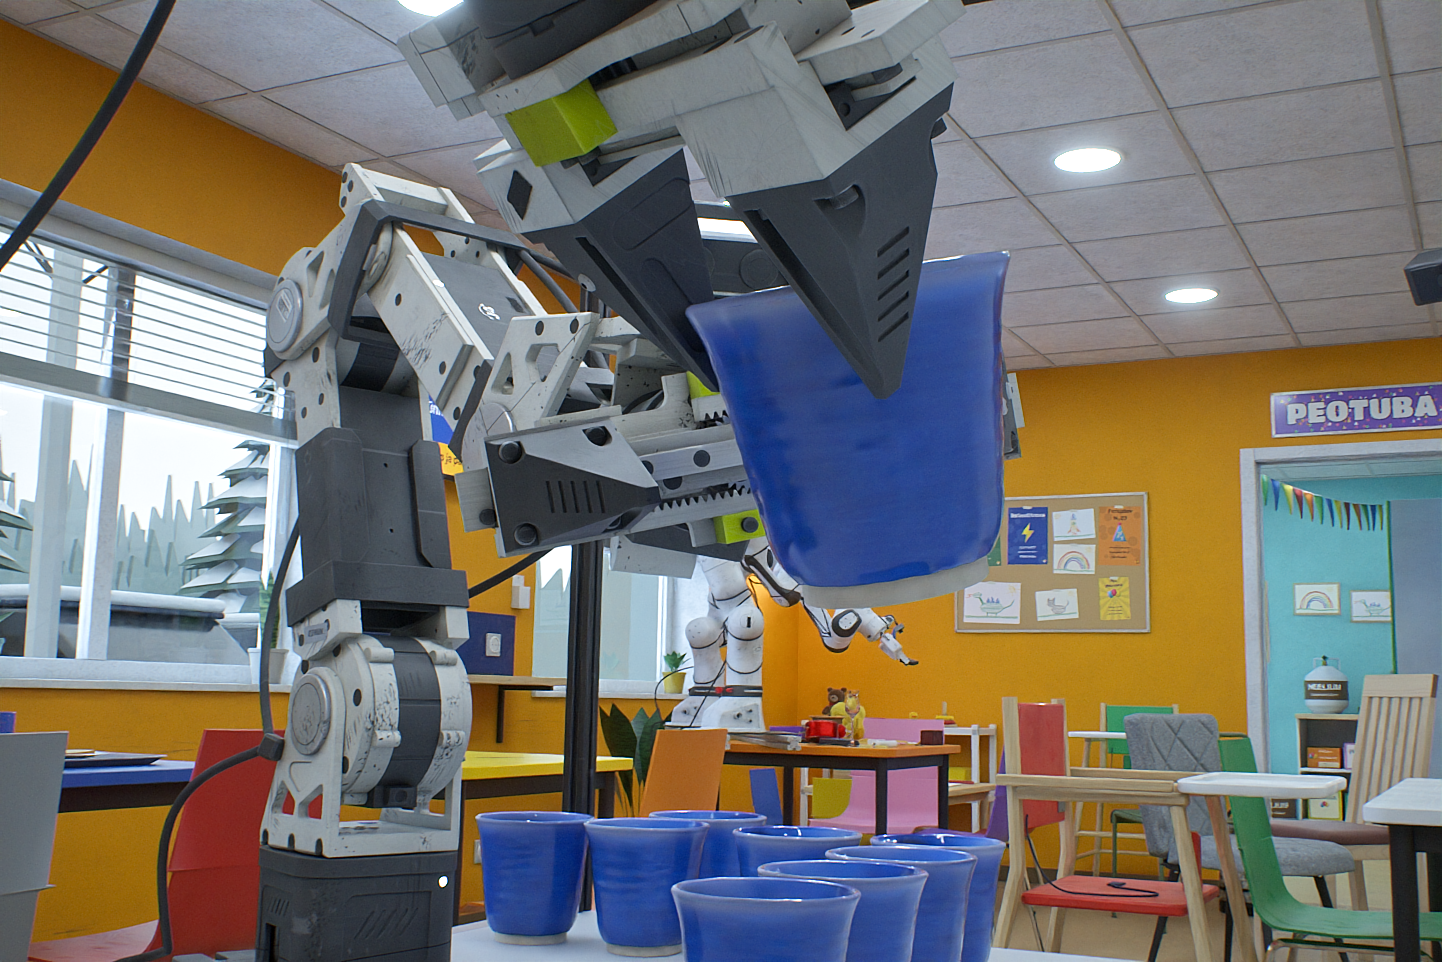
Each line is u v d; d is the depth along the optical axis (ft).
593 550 4.062
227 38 13.591
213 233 15.343
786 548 1.297
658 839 3.267
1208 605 24.428
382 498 2.714
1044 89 14.349
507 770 10.442
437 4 12.784
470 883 18.598
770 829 3.375
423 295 2.471
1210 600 24.425
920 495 1.239
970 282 1.235
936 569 1.264
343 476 2.663
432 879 2.589
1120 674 24.899
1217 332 23.504
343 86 14.619
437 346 2.420
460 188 17.509
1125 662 24.889
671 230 1.353
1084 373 25.863
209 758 7.976
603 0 1.085
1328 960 16.528
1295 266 19.917
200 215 15.199
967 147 15.889
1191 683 24.379
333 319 2.672
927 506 1.242
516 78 1.154
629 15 1.091
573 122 1.119
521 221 1.391
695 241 1.366
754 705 15.316
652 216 1.345
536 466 1.571
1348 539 37.821
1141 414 25.333
